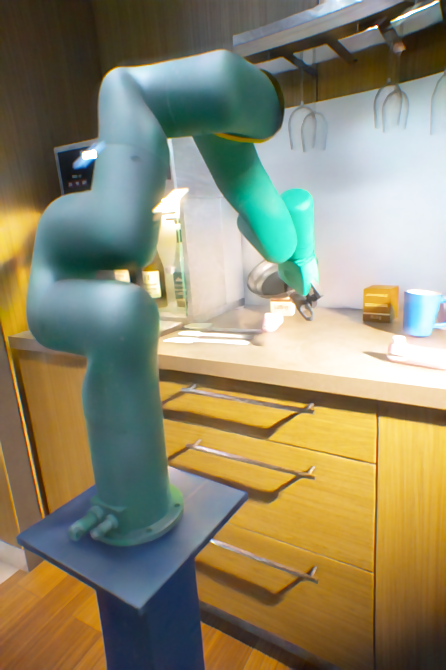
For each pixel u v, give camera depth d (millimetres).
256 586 1232
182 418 1207
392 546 982
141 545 537
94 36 1768
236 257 1647
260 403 1009
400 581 995
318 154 1451
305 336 1226
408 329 1143
